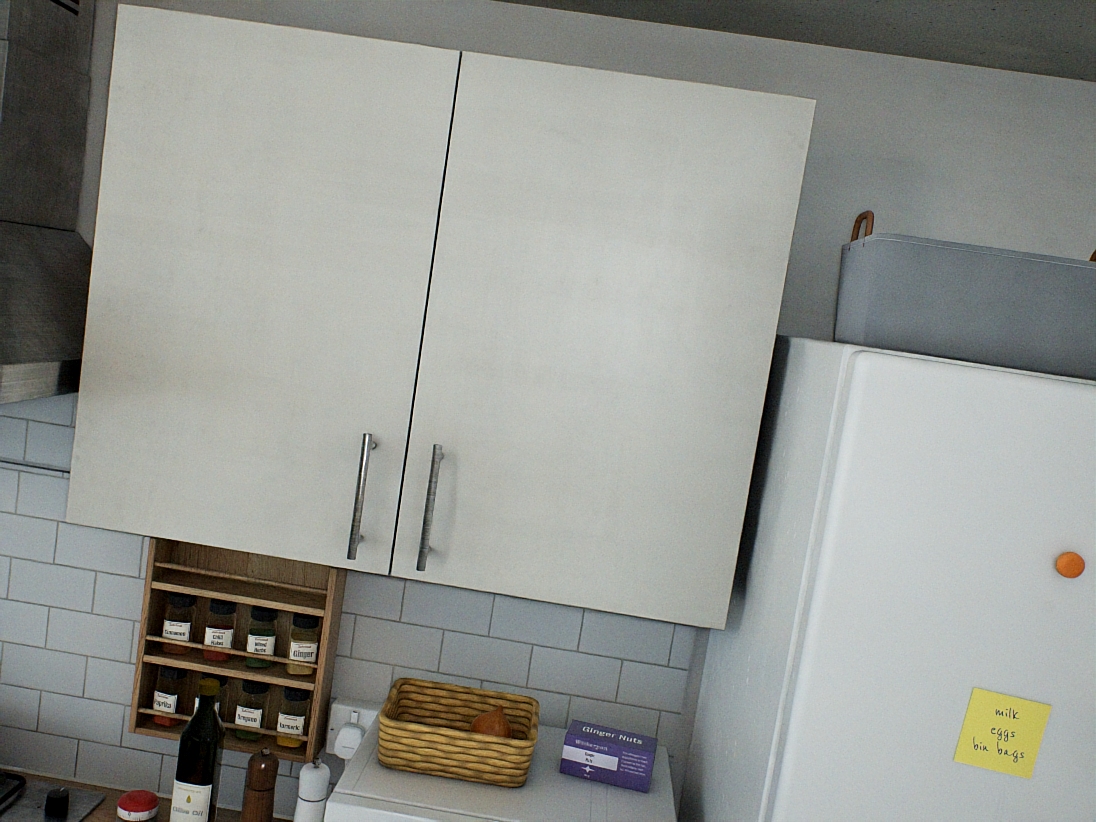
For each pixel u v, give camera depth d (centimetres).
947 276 117.4
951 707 101.5
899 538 100.2
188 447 141.3
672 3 151.6
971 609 100.4
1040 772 101.5
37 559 177.3
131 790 180.0
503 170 134.8
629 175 133.8
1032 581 99.7
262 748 164.2
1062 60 150.8
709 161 132.9
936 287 117.7
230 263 138.4
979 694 101.0
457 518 139.8
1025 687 100.8
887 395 98.9
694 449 136.7
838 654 101.7
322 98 135.5
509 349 137.0
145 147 137.7
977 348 118.4
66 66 161.7
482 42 164.8
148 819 165.8
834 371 108.0
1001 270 116.6
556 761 154.4
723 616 138.6
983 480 99.1
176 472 141.8
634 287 135.1
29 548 177.2
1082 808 101.6
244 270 138.4
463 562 140.3
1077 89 159.5
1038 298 116.7
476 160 134.9
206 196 137.8
